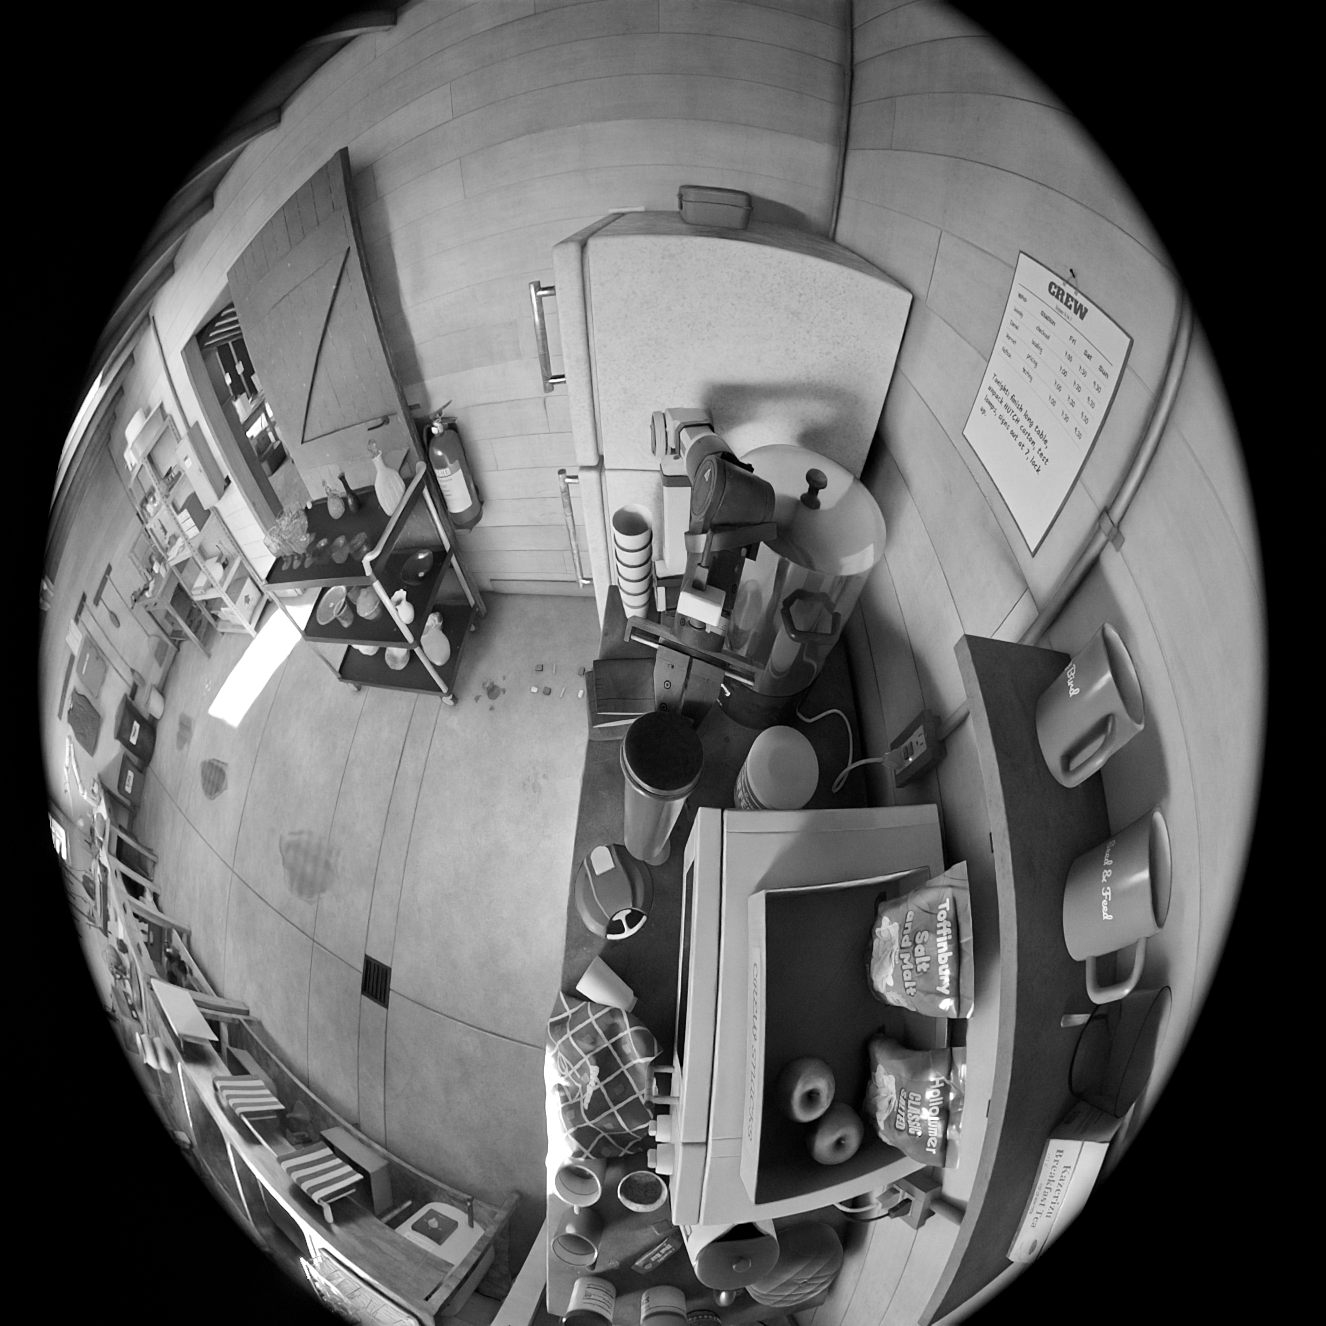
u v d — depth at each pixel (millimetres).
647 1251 307
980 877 365
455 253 840
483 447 1450
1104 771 185
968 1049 278
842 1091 284
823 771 745
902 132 282
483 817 1577
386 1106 902
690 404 667
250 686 1854
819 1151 222
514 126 540
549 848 1529
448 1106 974
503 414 1339
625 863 587
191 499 1171
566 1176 374
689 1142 280
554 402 1308
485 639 1996
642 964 593
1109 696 133
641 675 802
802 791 589
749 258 451
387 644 1387
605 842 692
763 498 357
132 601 1153
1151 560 119
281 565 1187
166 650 1855
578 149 630
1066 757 177
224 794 1463
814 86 387
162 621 1774
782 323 526
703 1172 255
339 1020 1053
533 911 1409
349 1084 902
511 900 1424
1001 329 278
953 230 296
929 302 429
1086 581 220
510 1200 737
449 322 1030
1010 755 210
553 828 1568
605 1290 230
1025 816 187
